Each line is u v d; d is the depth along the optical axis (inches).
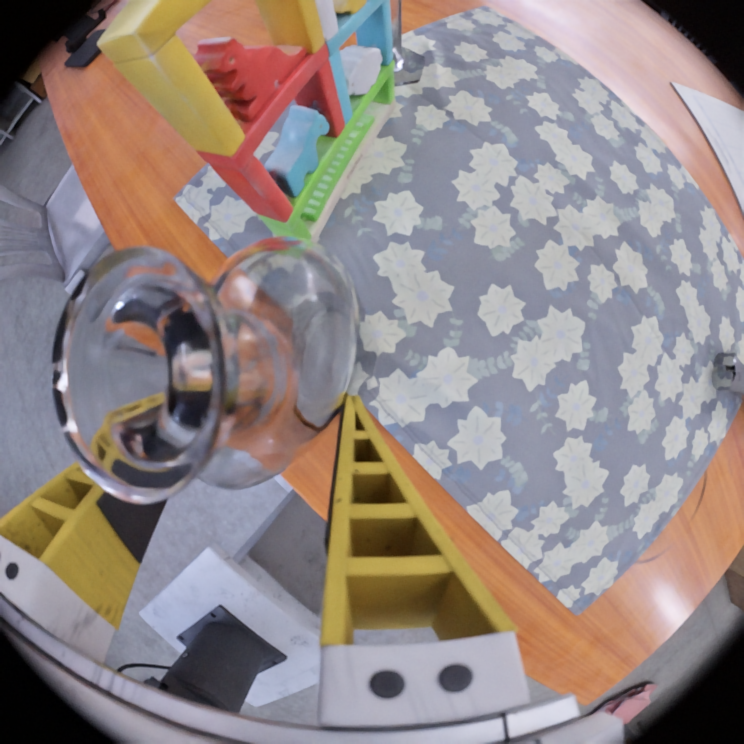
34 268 19.22
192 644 7.55
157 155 9.03
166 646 39.64
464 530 8.33
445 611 2.00
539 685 36.15
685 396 7.95
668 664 33.92
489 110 8.43
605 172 8.20
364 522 2.33
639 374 8.09
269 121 4.19
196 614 9.03
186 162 8.94
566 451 8.19
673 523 7.90
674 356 8.01
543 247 8.30
